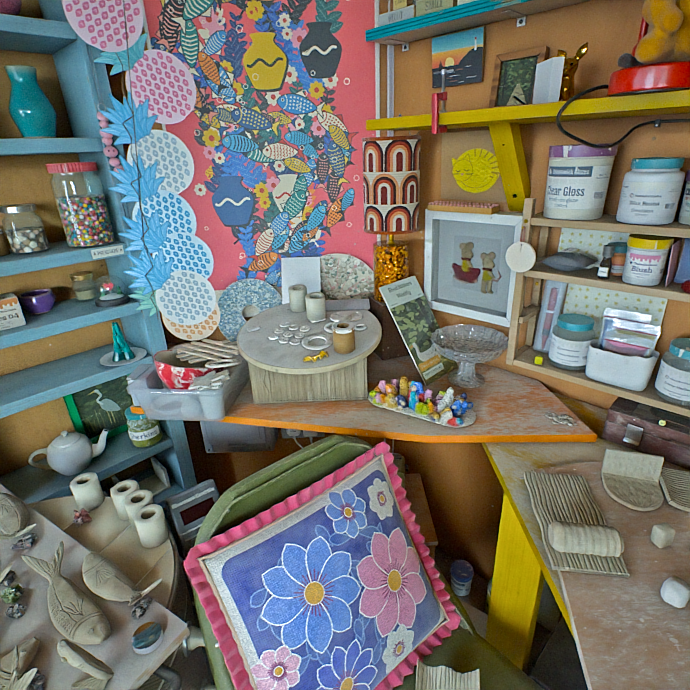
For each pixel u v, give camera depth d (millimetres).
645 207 762
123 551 809
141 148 1053
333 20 1093
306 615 670
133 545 821
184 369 989
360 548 744
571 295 996
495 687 763
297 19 1091
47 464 1283
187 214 1130
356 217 1281
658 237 791
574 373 949
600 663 515
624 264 854
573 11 835
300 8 1083
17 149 940
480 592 1434
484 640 848
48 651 631
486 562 1446
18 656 587
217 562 660
